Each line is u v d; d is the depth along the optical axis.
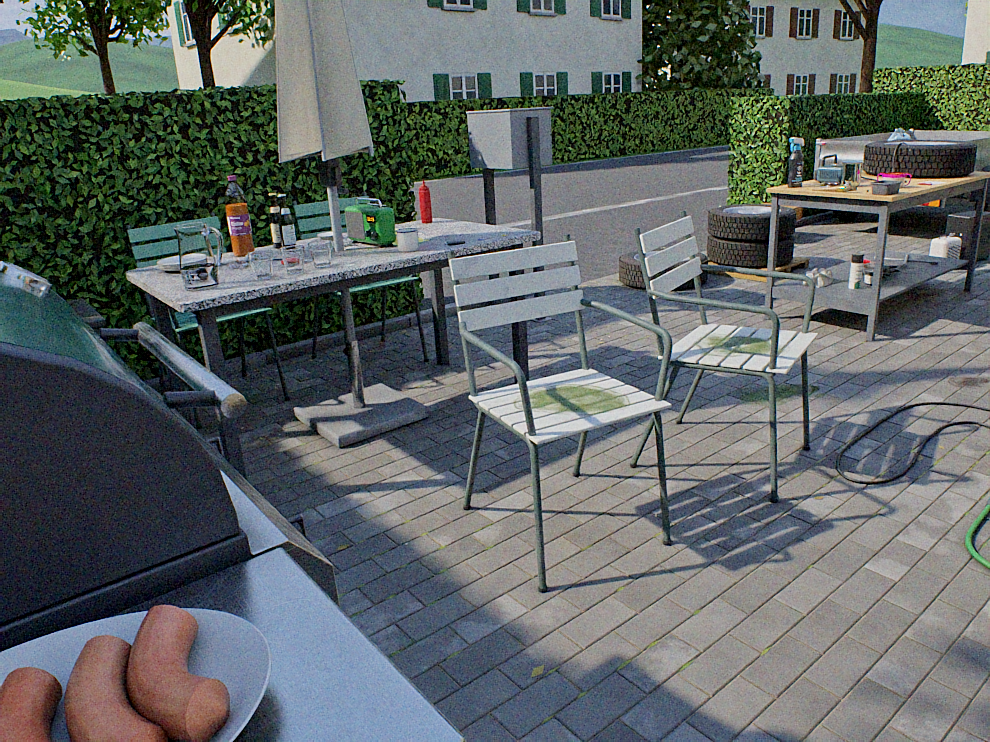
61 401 0.519
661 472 2.070
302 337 4.157
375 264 2.584
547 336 4.126
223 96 3.566
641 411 1.950
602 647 1.745
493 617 1.874
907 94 8.202
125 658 0.468
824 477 2.452
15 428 0.503
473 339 1.978
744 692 1.578
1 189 3.056
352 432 2.900
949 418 2.817
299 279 2.419
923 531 2.107
